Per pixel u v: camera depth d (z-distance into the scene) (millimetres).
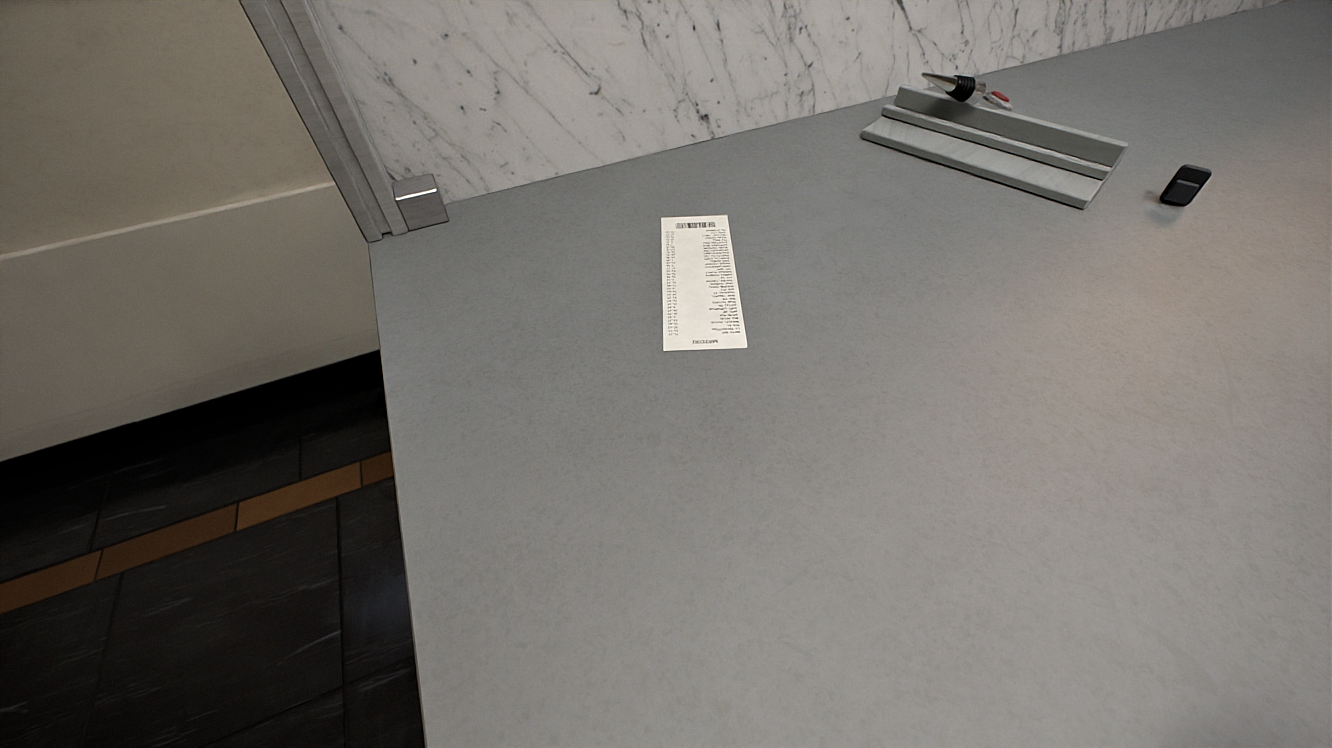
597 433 377
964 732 257
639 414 386
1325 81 698
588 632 292
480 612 300
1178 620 286
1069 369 400
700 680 275
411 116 509
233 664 965
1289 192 539
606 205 564
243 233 1026
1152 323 428
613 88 565
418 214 536
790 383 400
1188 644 278
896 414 379
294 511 1161
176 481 1217
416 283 491
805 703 267
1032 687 268
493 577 313
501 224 548
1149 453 352
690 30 556
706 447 366
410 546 327
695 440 370
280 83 907
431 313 464
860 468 352
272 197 1006
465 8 469
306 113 442
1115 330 424
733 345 426
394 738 884
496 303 469
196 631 1004
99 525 1152
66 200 900
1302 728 254
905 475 347
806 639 286
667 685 274
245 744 885
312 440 1279
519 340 439
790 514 332
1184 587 297
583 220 548
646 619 295
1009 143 576
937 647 281
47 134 837
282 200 1014
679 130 627
